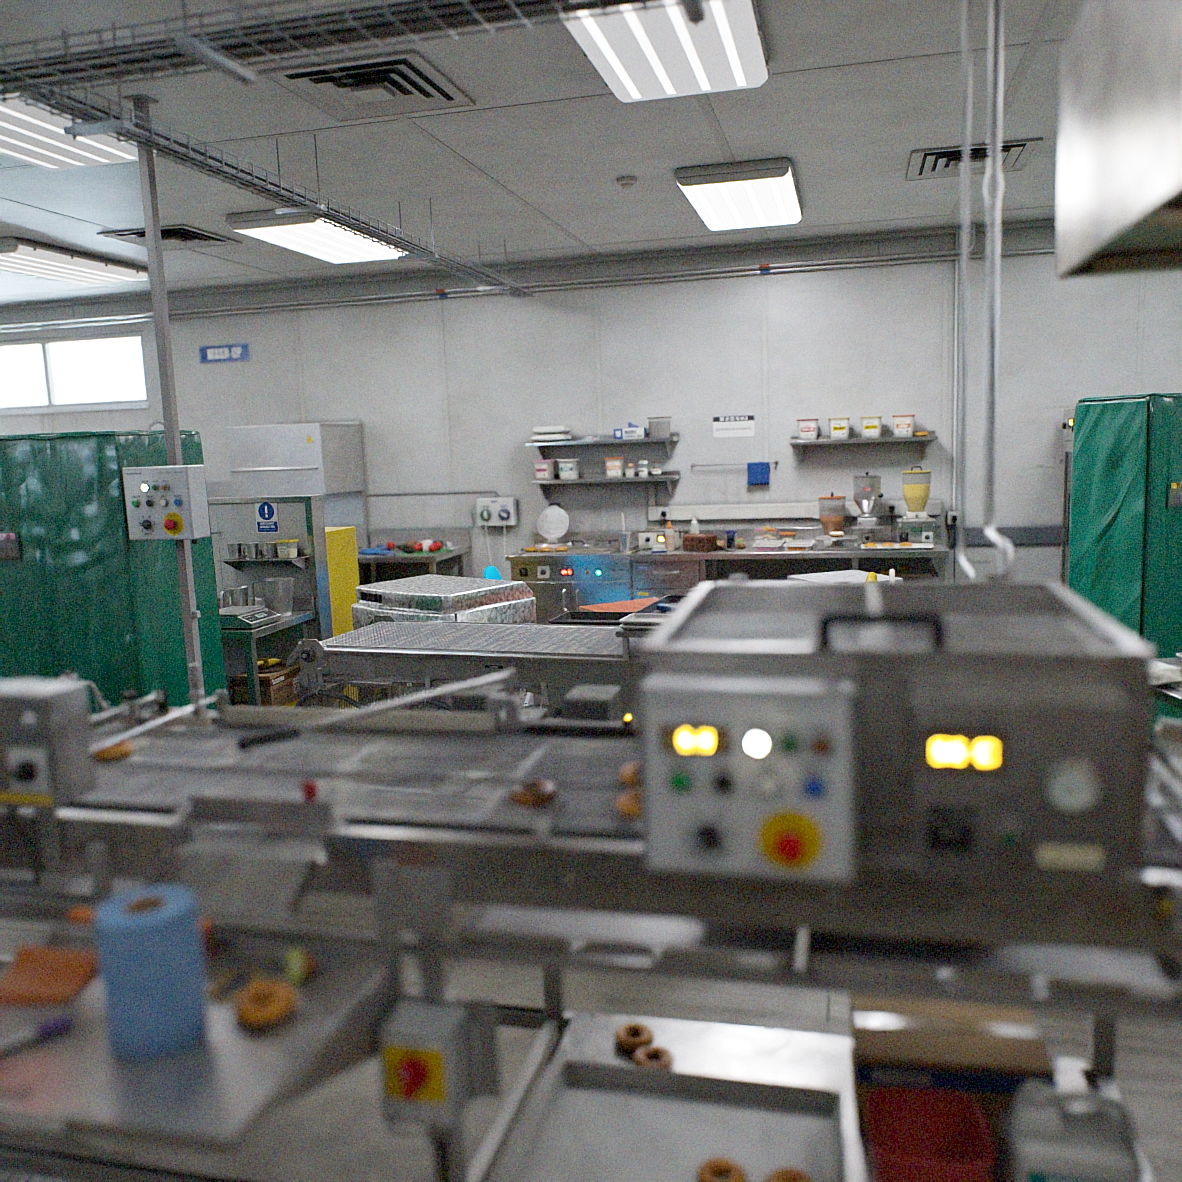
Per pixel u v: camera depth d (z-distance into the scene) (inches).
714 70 139.93
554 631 173.59
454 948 68.84
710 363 294.37
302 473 299.52
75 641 164.95
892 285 279.80
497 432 312.41
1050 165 212.03
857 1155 76.75
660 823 58.93
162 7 121.53
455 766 83.89
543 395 307.32
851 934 67.57
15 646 168.12
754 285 288.31
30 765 68.81
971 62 150.36
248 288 323.37
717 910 63.19
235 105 156.64
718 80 143.92
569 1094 83.57
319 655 168.52
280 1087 53.21
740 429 295.03
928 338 279.65
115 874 73.58
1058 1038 112.06
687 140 184.43
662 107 165.51
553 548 294.91
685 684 57.81
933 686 57.61
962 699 54.61
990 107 90.14
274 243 243.65
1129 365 269.05
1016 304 273.24
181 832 72.66
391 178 202.49
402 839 67.64
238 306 321.29
